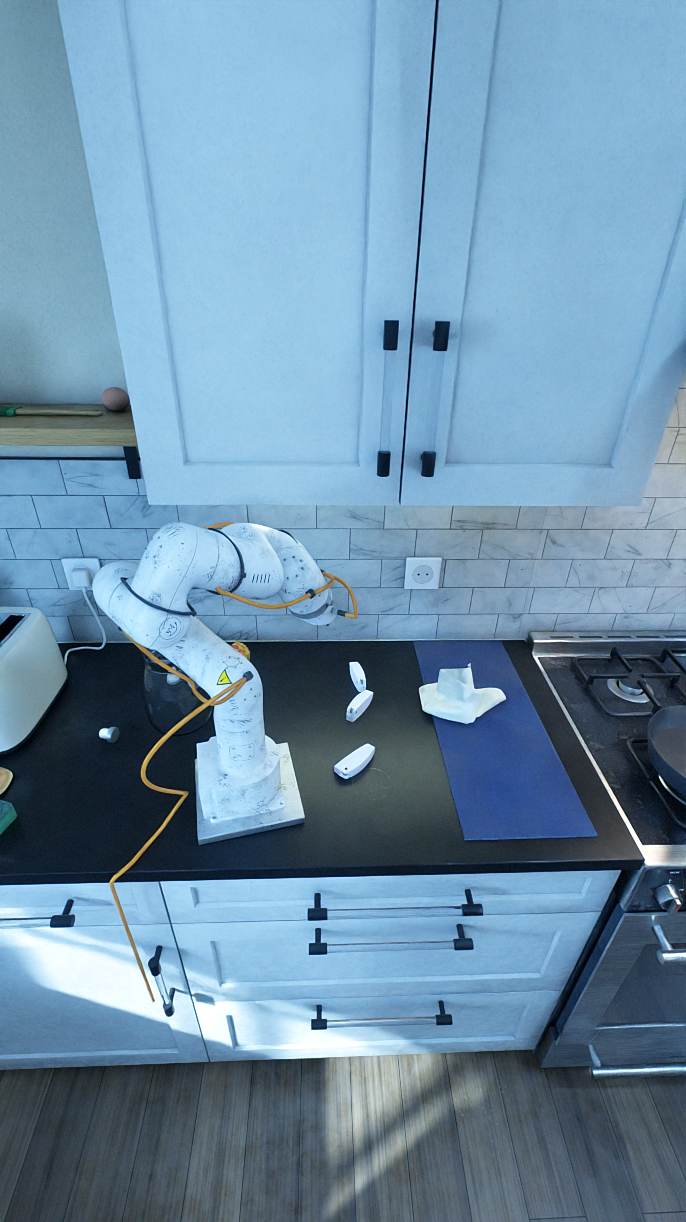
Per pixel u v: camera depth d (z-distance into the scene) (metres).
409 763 1.055
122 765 1.038
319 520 1.224
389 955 1.083
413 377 0.750
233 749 0.874
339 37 0.575
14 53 0.816
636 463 0.827
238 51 0.578
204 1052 1.276
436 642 1.396
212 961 1.056
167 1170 1.221
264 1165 1.231
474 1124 1.297
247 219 0.655
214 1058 1.296
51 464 1.135
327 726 1.137
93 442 0.927
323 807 0.965
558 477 0.834
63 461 1.133
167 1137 1.268
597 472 0.832
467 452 0.815
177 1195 1.189
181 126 0.608
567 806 0.971
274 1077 1.365
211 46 0.575
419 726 1.142
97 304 0.992
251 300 0.700
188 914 0.966
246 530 0.779
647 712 1.188
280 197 0.645
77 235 0.937
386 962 1.097
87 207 0.917
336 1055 1.313
